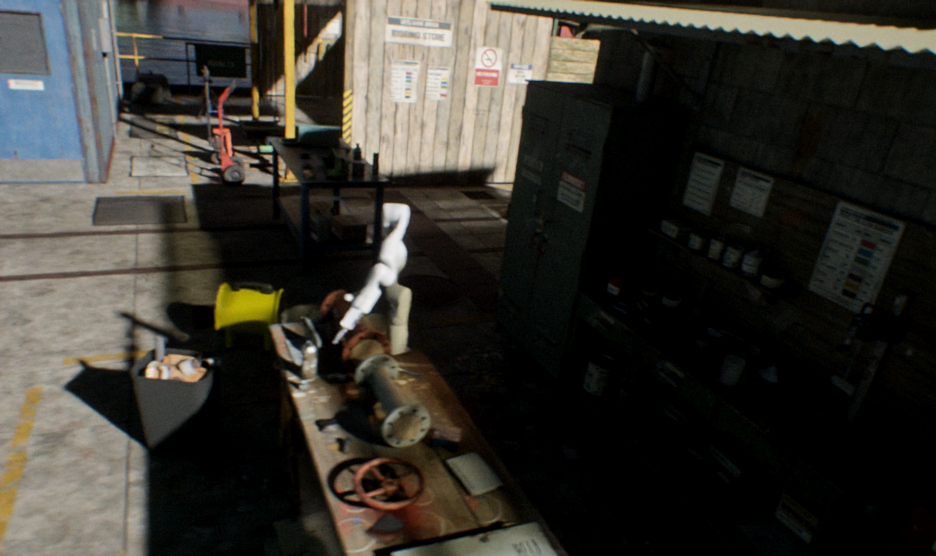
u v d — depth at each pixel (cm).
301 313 390.0
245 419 377.0
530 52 860.7
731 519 310.1
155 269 549.5
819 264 303.4
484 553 199.3
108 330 451.4
